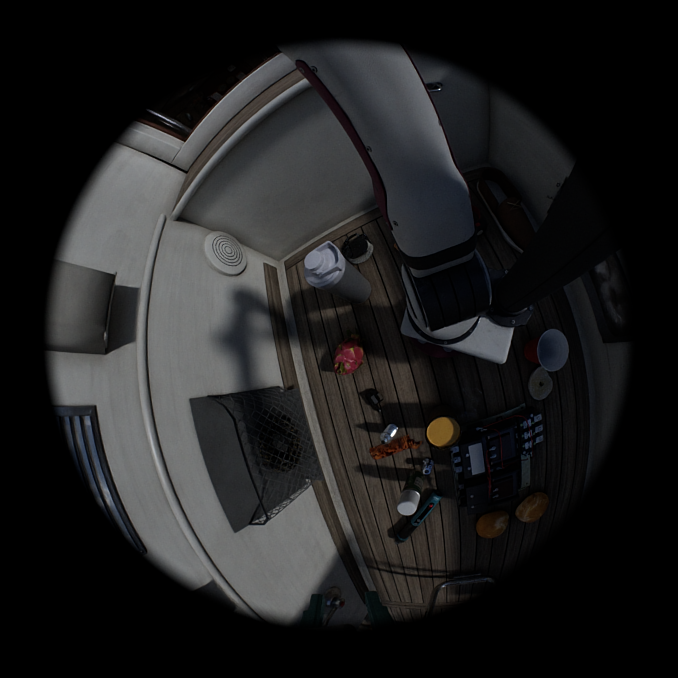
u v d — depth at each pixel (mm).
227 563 187
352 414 536
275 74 202
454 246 119
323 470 557
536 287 125
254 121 214
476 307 156
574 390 257
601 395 192
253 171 343
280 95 179
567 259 70
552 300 306
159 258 313
